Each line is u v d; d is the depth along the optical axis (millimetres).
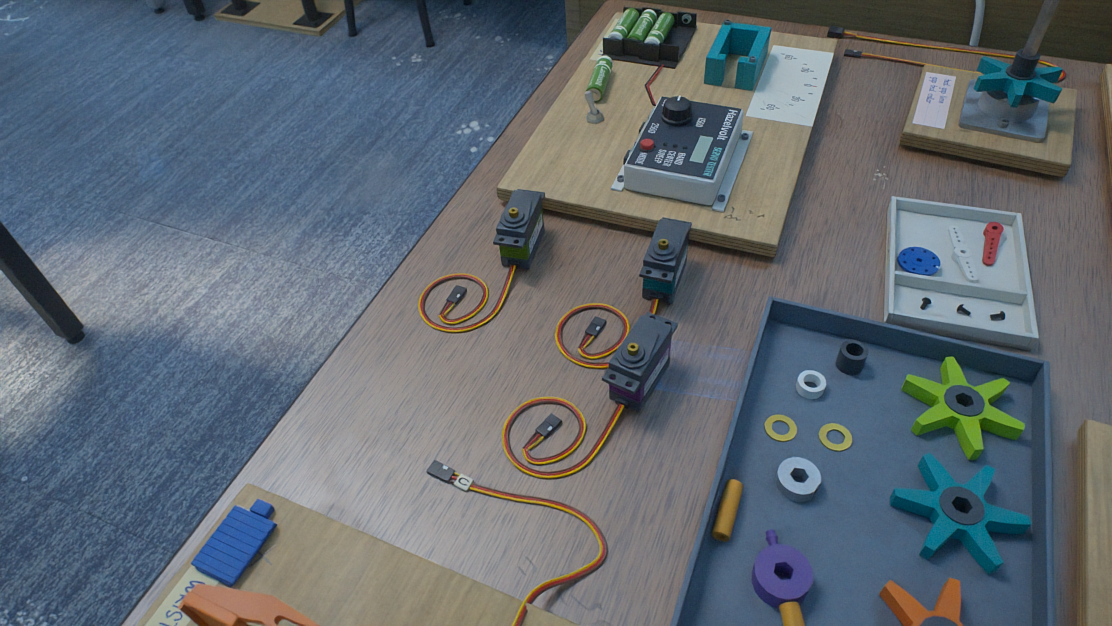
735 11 755
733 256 506
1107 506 356
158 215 1764
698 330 465
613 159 559
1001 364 419
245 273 1612
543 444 418
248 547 366
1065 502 376
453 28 2272
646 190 526
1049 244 494
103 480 1290
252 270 1617
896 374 430
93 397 1413
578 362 452
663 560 369
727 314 472
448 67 2123
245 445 1318
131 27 2418
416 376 456
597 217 530
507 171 559
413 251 530
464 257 523
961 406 399
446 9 2357
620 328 470
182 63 2239
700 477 398
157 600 356
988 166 550
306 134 1947
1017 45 674
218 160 1896
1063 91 579
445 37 2239
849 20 717
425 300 498
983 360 422
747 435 410
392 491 405
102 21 2460
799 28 698
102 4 2546
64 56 2317
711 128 540
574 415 429
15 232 1757
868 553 362
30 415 1394
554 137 583
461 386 448
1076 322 450
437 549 381
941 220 511
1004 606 341
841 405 418
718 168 510
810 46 646
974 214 506
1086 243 492
